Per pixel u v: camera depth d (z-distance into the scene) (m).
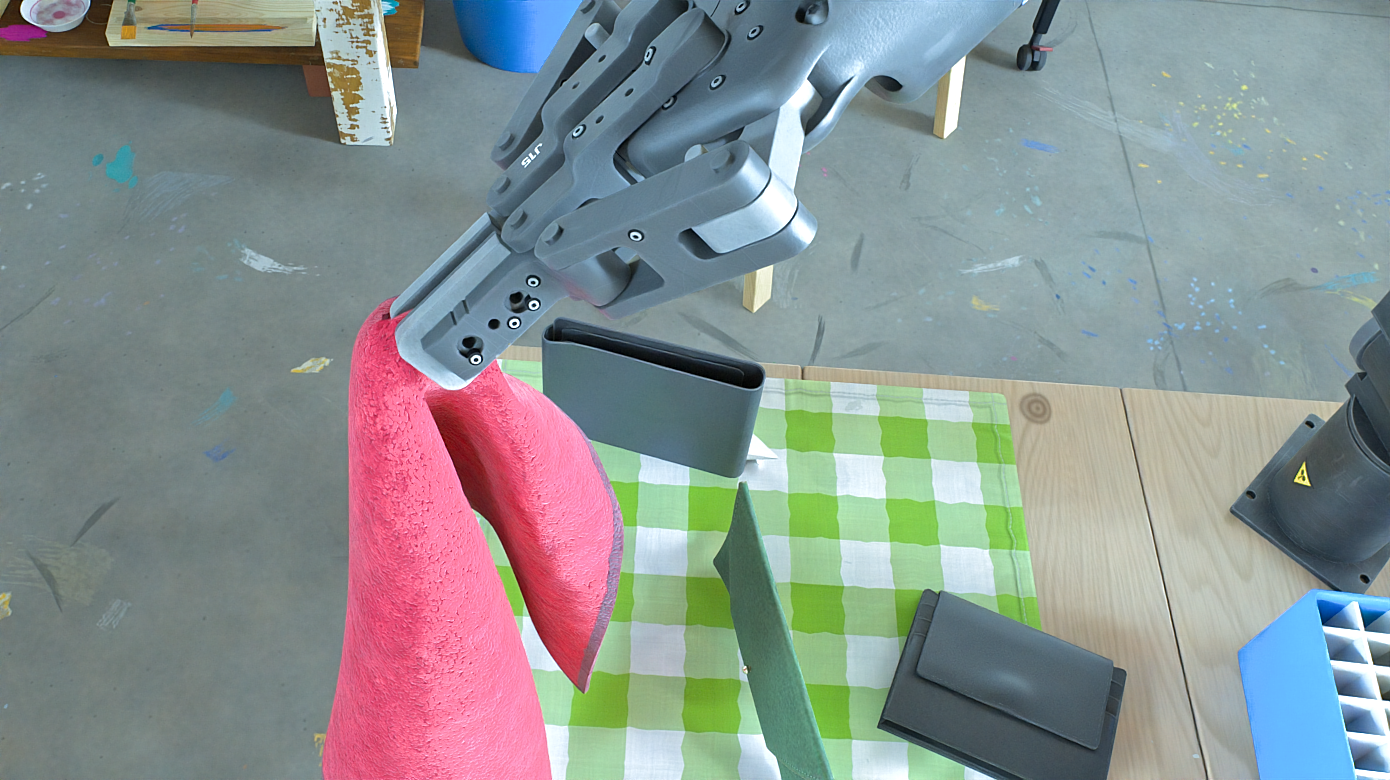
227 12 1.749
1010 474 0.676
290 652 1.338
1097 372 1.663
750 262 0.254
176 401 1.507
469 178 1.765
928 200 1.822
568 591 0.393
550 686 0.584
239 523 1.421
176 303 1.592
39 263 1.610
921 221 1.796
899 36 0.258
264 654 1.334
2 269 1.599
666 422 0.630
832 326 1.668
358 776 0.408
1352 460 0.608
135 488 1.435
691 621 0.609
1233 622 0.637
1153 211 1.851
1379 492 0.605
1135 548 0.657
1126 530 0.663
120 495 1.428
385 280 1.645
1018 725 0.575
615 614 0.608
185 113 1.789
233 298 1.605
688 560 0.628
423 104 1.843
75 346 1.540
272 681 1.318
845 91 0.259
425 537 0.335
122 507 1.419
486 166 1.781
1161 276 1.775
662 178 0.252
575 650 0.430
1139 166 1.905
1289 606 0.645
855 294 1.704
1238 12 2.156
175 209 1.683
